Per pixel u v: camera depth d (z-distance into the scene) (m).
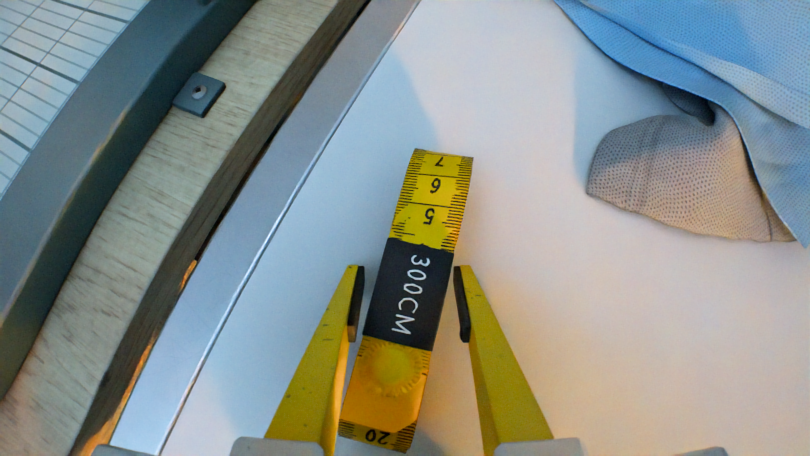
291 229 0.164
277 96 0.256
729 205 0.159
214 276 0.157
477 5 0.206
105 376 0.190
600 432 0.140
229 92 0.245
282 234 0.164
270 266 0.159
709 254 0.163
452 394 0.145
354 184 0.171
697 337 0.151
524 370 0.148
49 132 0.202
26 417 0.177
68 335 0.193
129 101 0.208
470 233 0.165
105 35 0.236
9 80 0.226
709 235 0.166
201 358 0.146
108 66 0.217
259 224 0.164
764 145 0.165
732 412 0.140
